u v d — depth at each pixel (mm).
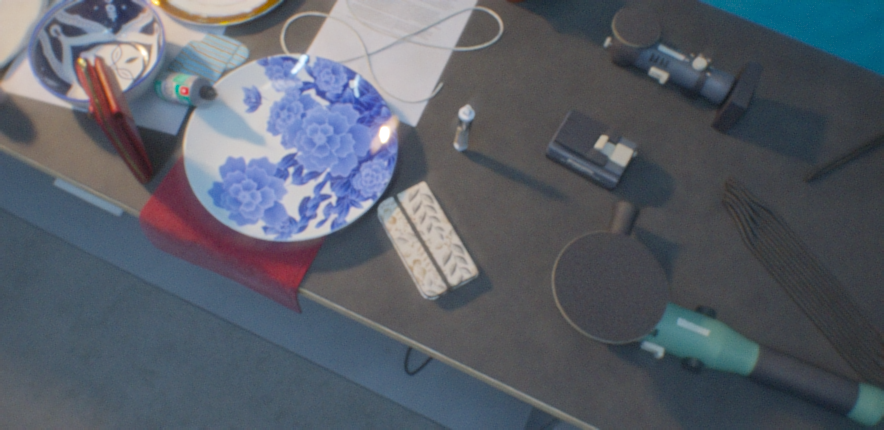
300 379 1851
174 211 1046
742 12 1253
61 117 1104
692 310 1029
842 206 1108
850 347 1011
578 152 1068
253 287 1087
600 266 939
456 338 996
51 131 1094
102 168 1073
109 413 1795
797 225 1091
